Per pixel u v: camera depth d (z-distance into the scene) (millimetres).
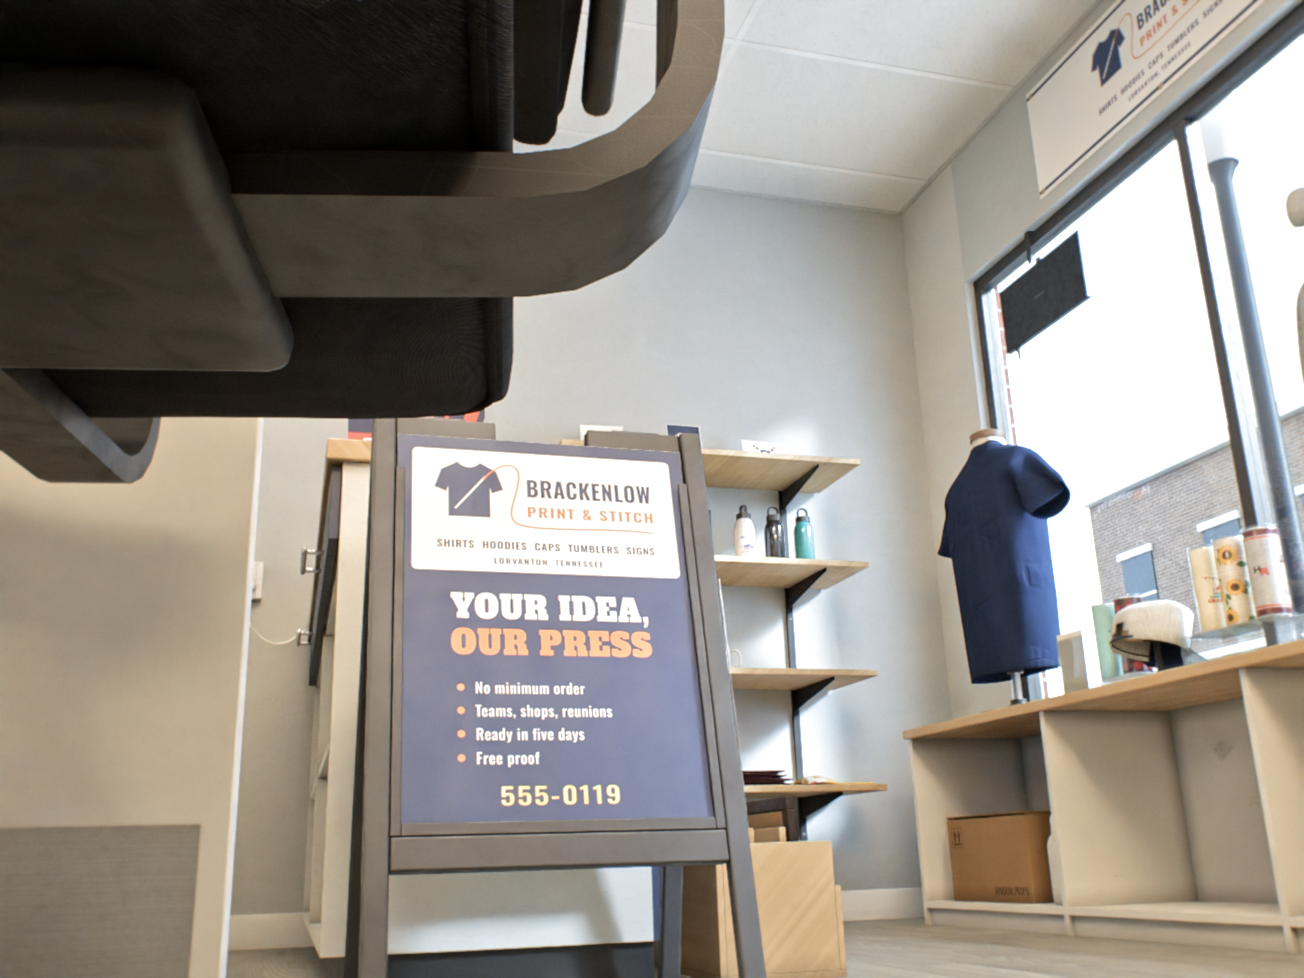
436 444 1879
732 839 1690
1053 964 2267
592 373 4330
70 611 837
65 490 859
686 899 2295
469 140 396
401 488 1815
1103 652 3212
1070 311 3866
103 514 861
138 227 362
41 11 309
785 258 4709
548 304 4361
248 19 316
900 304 4800
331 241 397
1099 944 2701
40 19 312
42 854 789
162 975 785
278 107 355
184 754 828
